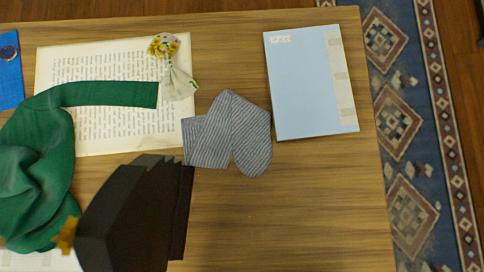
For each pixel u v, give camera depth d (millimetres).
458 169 1289
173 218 402
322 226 440
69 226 211
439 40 1420
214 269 431
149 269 320
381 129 1334
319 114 451
